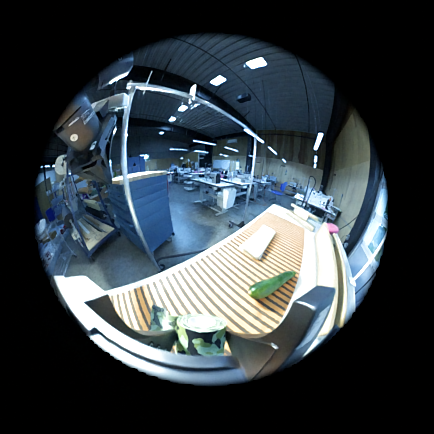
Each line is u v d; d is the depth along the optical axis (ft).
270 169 20.778
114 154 24.013
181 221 6.764
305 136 10.959
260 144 20.405
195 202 9.961
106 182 0.393
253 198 11.546
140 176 2.464
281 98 5.977
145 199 2.896
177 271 0.863
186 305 0.549
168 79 4.662
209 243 4.994
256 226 1.715
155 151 36.097
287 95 4.817
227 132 25.952
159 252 4.069
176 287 0.696
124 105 0.200
